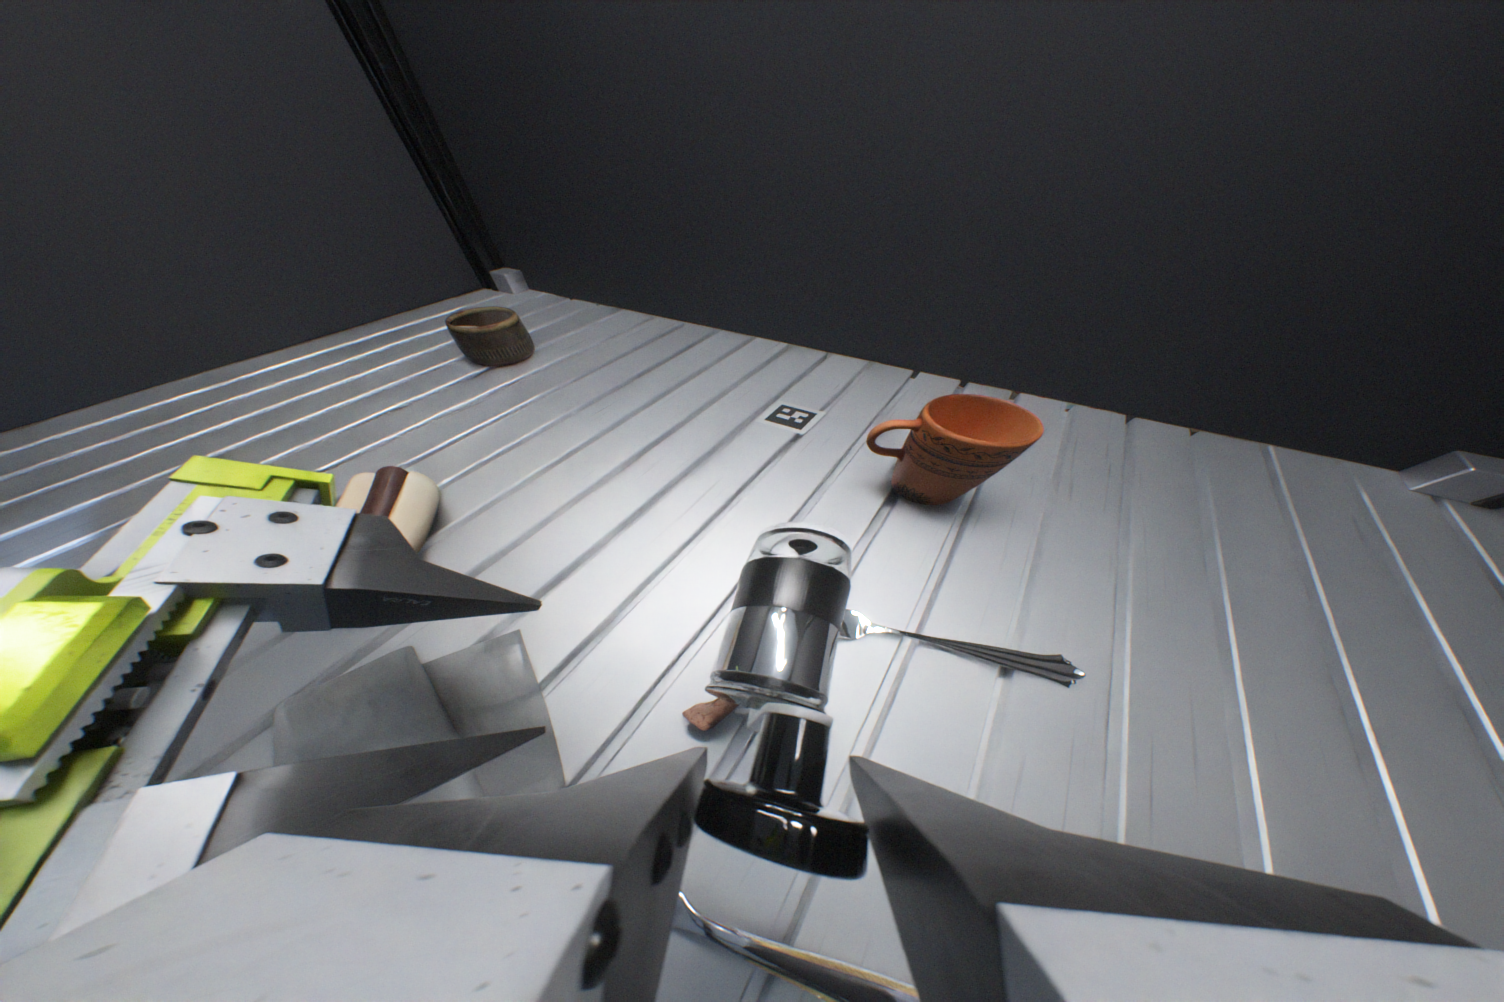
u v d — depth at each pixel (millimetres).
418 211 565
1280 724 219
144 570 90
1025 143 303
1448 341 290
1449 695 230
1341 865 179
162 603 87
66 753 70
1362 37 218
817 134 352
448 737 201
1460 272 264
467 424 412
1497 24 201
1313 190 264
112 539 98
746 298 515
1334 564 293
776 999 152
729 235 459
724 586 279
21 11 310
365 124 482
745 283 499
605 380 474
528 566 290
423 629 256
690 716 200
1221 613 270
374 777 86
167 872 63
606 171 462
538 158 485
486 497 339
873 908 169
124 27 343
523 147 482
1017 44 269
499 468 364
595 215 514
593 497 339
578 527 316
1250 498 340
